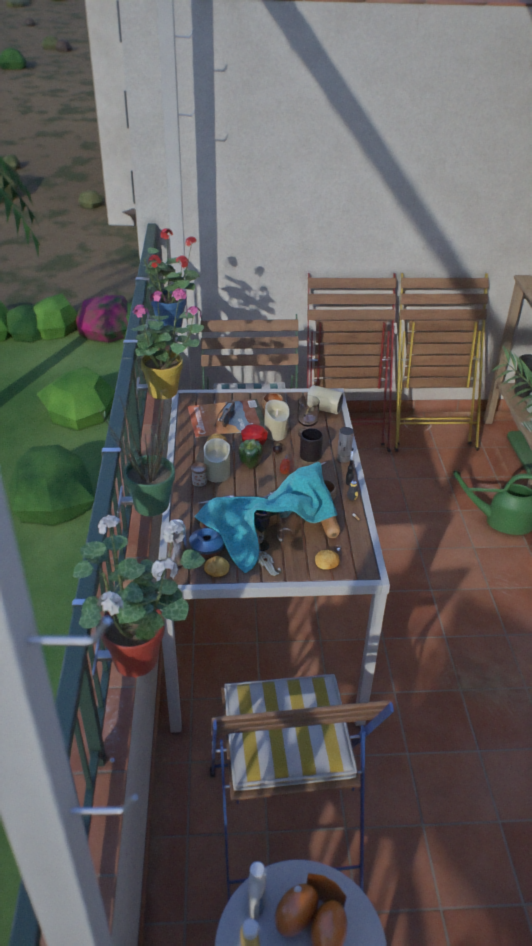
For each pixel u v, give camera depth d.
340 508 2.598
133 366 2.637
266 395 3.040
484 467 3.999
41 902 0.893
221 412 3.024
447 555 3.479
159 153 3.457
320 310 3.856
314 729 2.205
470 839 2.462
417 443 4.151
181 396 3.114
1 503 0.592
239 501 2.594
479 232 3.770
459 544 3.537
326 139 3.464
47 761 0.729
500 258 3.859
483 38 3.255
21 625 0.644
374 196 3.633
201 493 2.639
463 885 2.350
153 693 2.678
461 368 4.011
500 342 4.151
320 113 3.396
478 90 3.378
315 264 3.820
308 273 3.825
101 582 2.038
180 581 2.315
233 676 2.930
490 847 2.444
